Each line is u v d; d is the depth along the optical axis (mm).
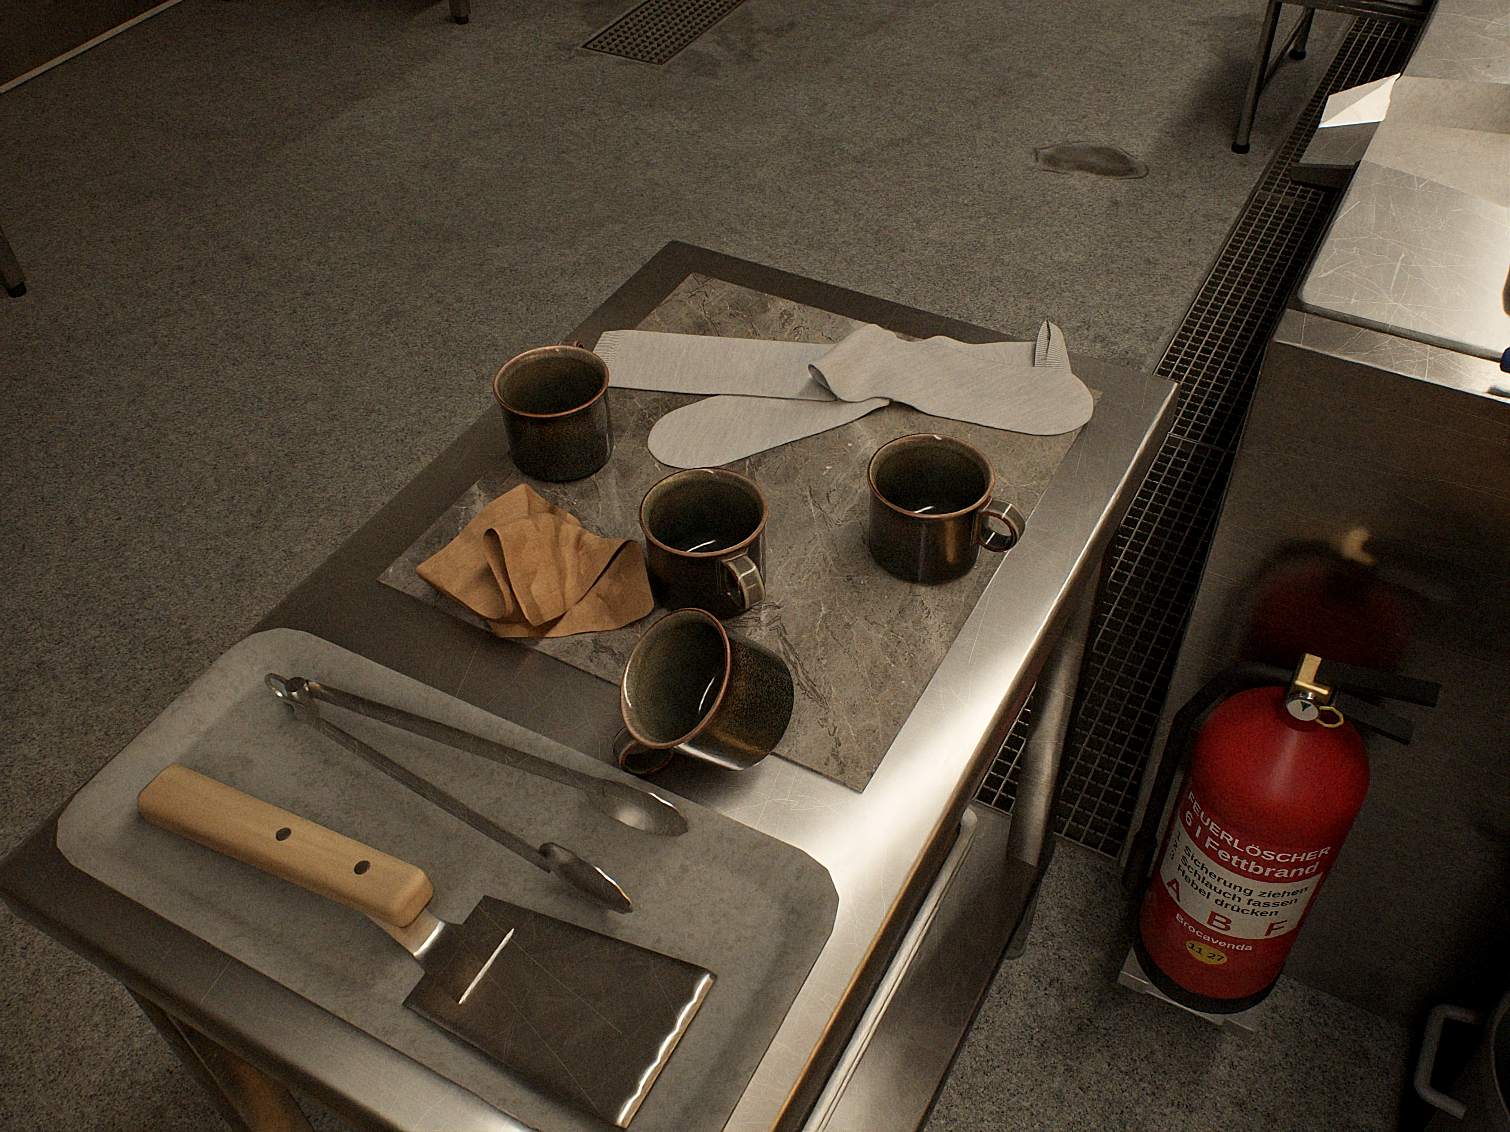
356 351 2605
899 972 1290
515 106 3294
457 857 787
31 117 3345
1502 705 1163
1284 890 1230
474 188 3024
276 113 3312
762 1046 685
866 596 922
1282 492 1136
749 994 721
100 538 2258
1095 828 1828
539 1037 692
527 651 902
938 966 1426
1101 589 1208
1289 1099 1534
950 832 829
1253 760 1169
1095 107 3192
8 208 3035
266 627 925
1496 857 1278
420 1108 686
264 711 869
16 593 2174
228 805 777
